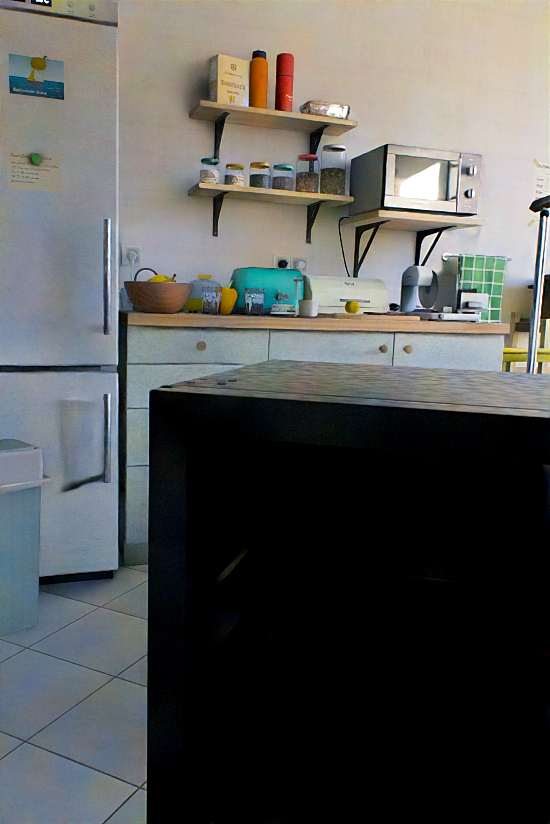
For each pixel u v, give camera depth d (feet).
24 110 6.501
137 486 7.853
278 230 9.872
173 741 2.334
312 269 10.128
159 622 2.285
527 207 11.152
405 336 8.669
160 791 2.375
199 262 9.577
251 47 9.362
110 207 6.881
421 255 10.668
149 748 2.363
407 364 8.739
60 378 6.976
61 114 6.609
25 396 6.894
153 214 9.280
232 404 2.113
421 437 1.976
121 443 8.152
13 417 6.887
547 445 1.888
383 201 9.062
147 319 7.523
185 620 2.269
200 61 9.175
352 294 9.357
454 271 10.898
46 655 6.049
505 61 10.627
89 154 6.744
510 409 2.001
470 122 10.592
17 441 6.490
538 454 1.898
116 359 7.130
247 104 9.460
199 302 8.878
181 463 2.186
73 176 6.727
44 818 4.151
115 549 7.429
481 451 1.937
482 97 10.594
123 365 7.843
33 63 6.435
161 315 7.565
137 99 8.994
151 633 2.299
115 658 6.039
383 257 10.466
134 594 7.374
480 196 10.844
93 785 4.448
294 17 9.487
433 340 8.808
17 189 6.585
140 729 5.049
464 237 10.863
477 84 10.533
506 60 10.630
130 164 9.088
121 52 8.846
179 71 9.109
